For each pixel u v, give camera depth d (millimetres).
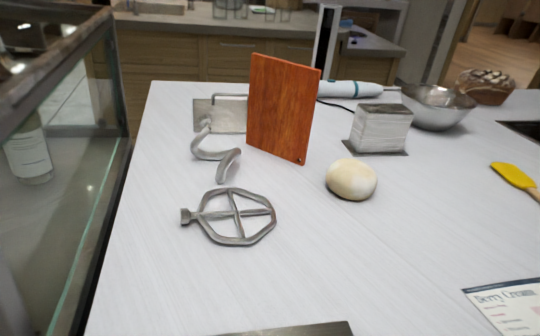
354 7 4557
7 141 644
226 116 922
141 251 508
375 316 449
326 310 450
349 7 4546
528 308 482
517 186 747
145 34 2070
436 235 595
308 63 2324
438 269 529
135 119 2333
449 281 511
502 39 8096
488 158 858
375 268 519
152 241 526
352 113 1032
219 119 902
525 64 6042
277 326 425
